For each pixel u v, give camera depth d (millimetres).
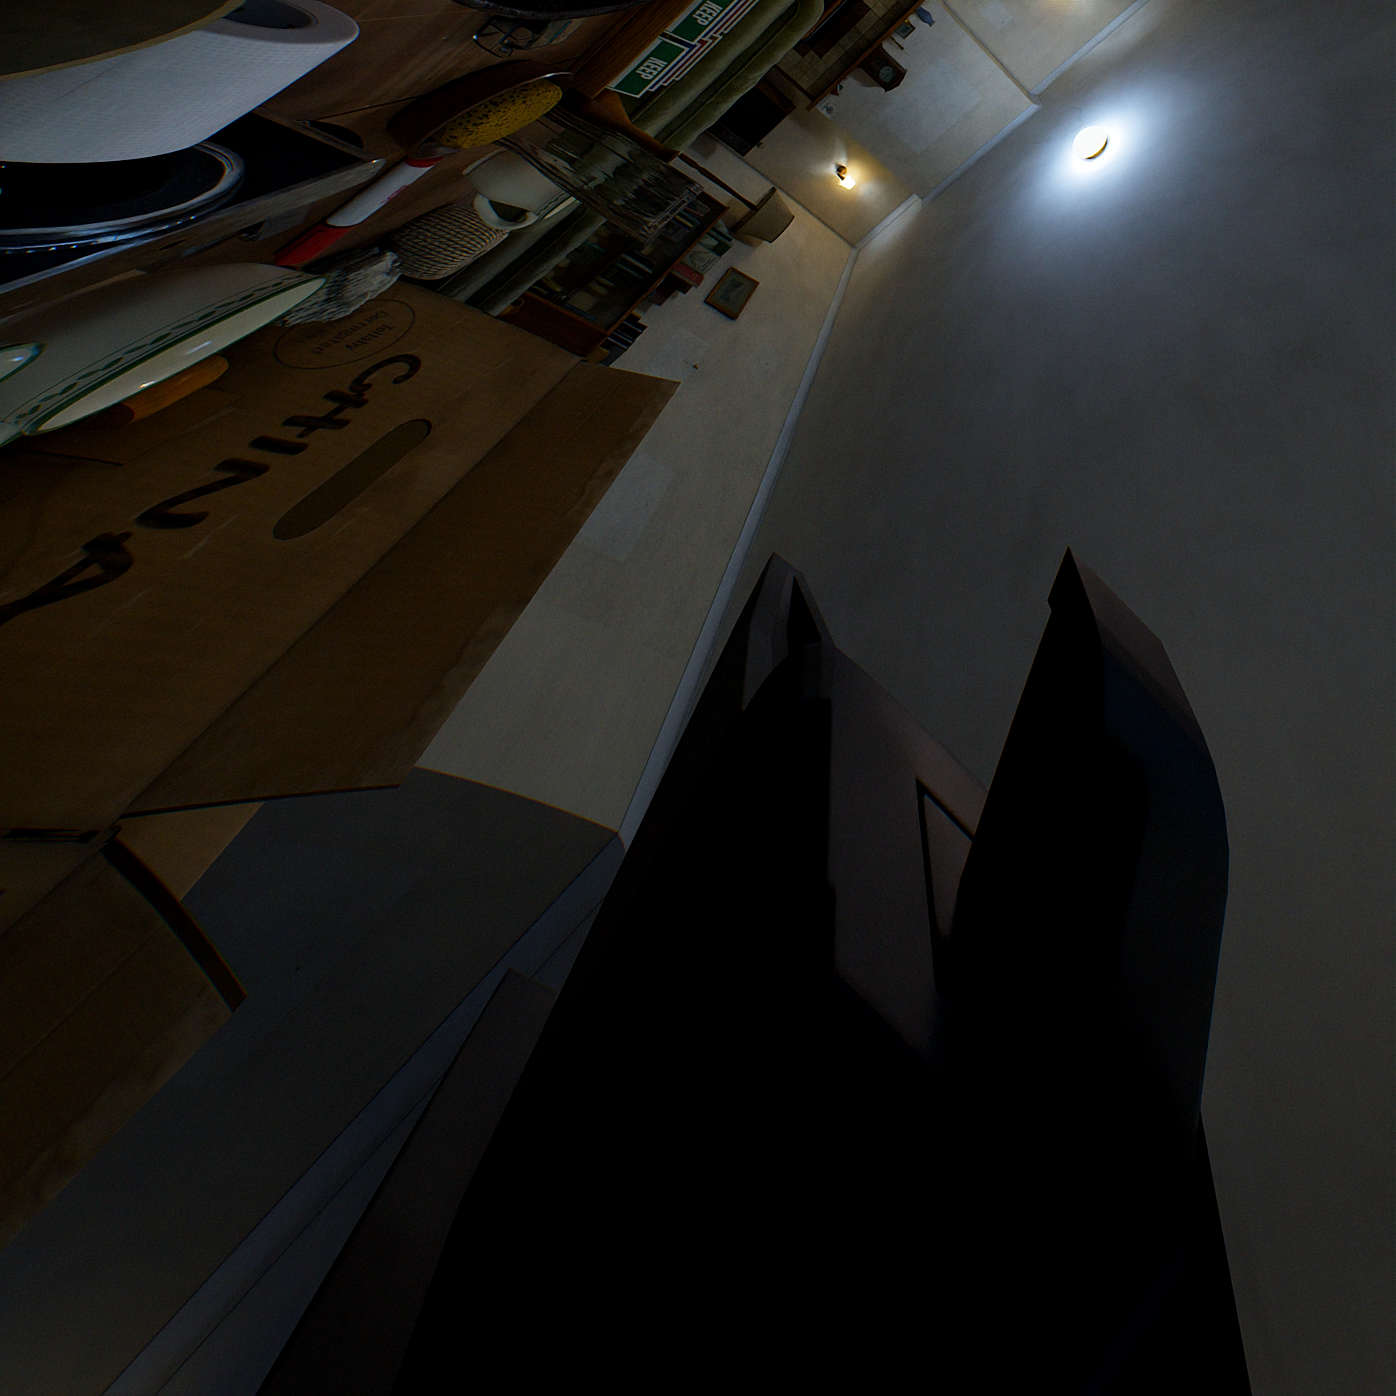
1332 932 963
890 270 3804
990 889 59
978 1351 52
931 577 1752
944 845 62
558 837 2047
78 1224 2181
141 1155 2148
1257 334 1495
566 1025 58
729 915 57
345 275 565
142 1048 482
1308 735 1052
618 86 585
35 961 483
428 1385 52
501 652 2064
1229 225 1822
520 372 711
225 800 489
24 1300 2224
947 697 1508
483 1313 52
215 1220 2260
